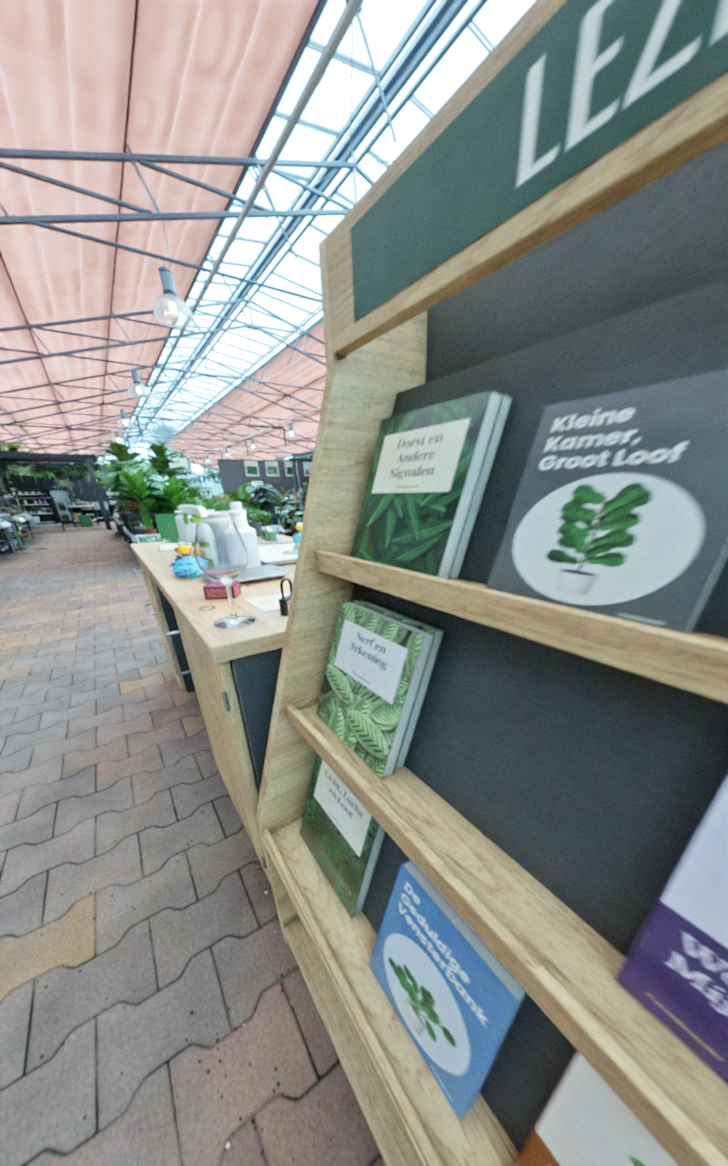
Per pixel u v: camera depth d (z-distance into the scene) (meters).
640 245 0.314
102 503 11.004
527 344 0.409
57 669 2.132
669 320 0.271
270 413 15.041
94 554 6.451
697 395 0.234
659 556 0.245
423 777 0.448
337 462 0.502
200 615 0.713
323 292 0.437
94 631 2.726
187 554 1.021
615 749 0.288
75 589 3.998
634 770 0.278
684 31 0.174
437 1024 0.380
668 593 0.240
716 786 0.242
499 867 0.345
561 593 0.294
